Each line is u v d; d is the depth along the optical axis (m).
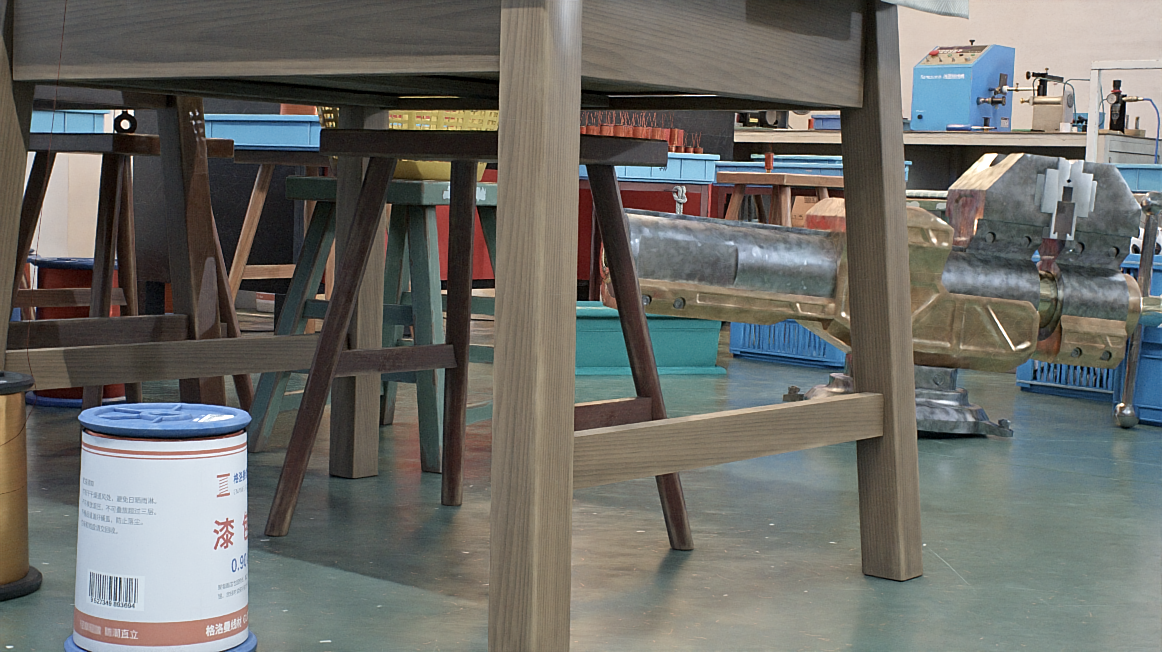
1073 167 3.485
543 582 1.592
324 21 1.790
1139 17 7.289
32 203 3.160
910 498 2.128
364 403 2.694
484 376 4.212
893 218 2.092
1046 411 3.909
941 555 2.282
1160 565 2.268
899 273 2.104
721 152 6.098
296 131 4.073
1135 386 3.648
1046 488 2.850
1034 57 7.582
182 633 1.615
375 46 1.746
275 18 1.836
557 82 1.604
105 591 1.613
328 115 3.038
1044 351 3.568
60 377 2.279
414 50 1.713
